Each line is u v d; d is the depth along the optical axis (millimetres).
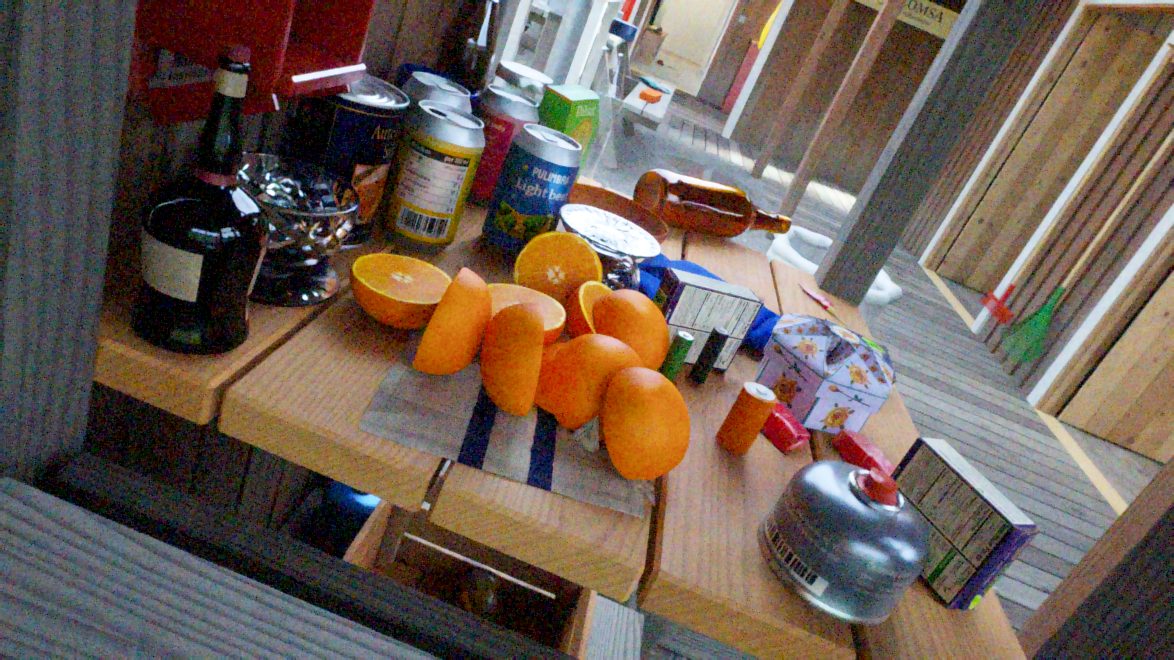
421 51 898
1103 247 3869
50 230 339
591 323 573
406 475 415
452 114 643
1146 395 3702
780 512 462
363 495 1157
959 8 7211
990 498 478
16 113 299
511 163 682
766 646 423
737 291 644
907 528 435
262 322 479
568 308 586
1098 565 1195
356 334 507
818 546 432
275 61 412
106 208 369
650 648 1312
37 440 392
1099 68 5182
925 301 4975
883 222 978
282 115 634
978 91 903
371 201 602
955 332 4576
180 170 525
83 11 306
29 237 328
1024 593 2256
